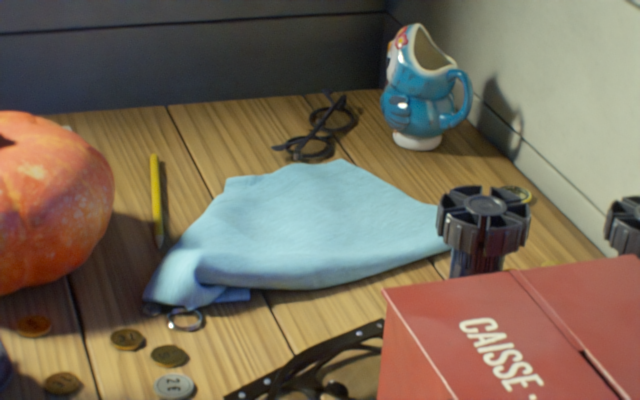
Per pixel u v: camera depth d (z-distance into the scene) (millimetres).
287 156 1096
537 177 1079
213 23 1332
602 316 660
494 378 604
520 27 1080
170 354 811
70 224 836
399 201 1023
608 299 676
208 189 1039
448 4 1221
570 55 1001
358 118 1180
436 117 1098
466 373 606
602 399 593
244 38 1352
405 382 659
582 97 989
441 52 1108
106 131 1119
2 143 865
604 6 943
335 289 902
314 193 1011
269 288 887
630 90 920
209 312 864
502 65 1121
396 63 1093
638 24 900
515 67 1097
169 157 1079
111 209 893
